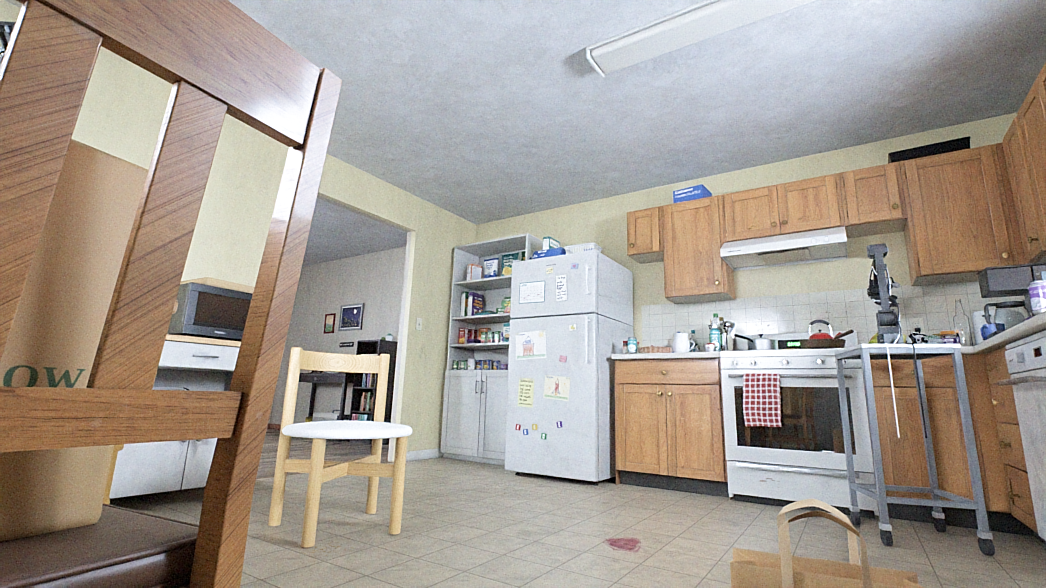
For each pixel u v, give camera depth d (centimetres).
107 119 272.5
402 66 283.2
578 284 367.5
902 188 309.0
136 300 36.7
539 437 360.1
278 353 46.6
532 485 332.9
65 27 32.1
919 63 267.7
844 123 327.3
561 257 380.5
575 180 426.3
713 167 394.9
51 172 31.9
